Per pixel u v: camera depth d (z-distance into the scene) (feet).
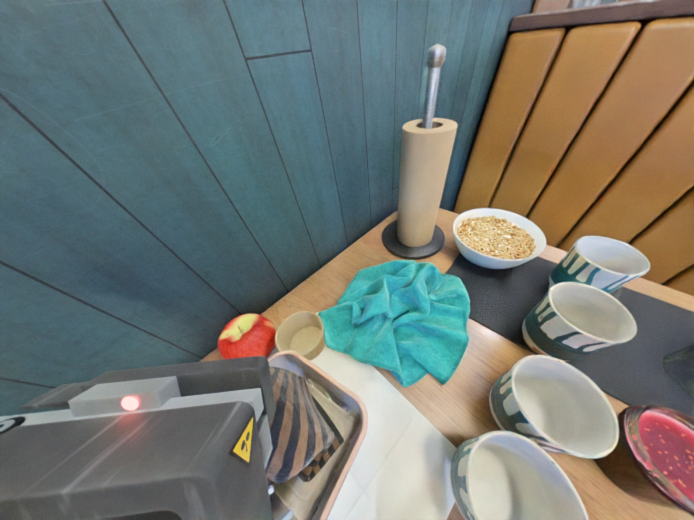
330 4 0.791
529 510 0.586
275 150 0.903
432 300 1.212
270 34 0.707
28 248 0.553
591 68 1.650
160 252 0.775
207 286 0.969
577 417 0.652
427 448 0.788
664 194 1.719
